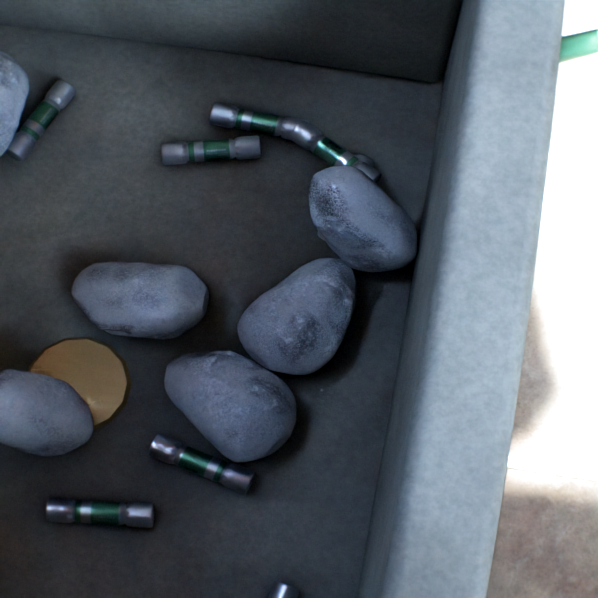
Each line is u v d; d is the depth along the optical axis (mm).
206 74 727
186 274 650
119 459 655
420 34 670
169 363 648
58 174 707
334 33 685
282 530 643
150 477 652
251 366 642
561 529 1040
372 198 639
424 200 702
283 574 636
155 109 720
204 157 700
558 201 1136
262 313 642
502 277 454
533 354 1090
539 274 1113
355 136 715
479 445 435
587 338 1094
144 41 731
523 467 1059
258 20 684
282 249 693
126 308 638
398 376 625
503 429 438
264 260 690
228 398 622
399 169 708
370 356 673
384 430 660
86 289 650
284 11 671
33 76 727
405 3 642
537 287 1109
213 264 690
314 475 653
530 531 1040
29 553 638
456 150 477
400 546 425
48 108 707
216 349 674
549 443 1064
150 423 661
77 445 630
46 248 692
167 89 724
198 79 726
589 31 900
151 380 669
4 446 656
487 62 483
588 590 1023
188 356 645
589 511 1045
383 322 679
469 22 529
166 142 701
